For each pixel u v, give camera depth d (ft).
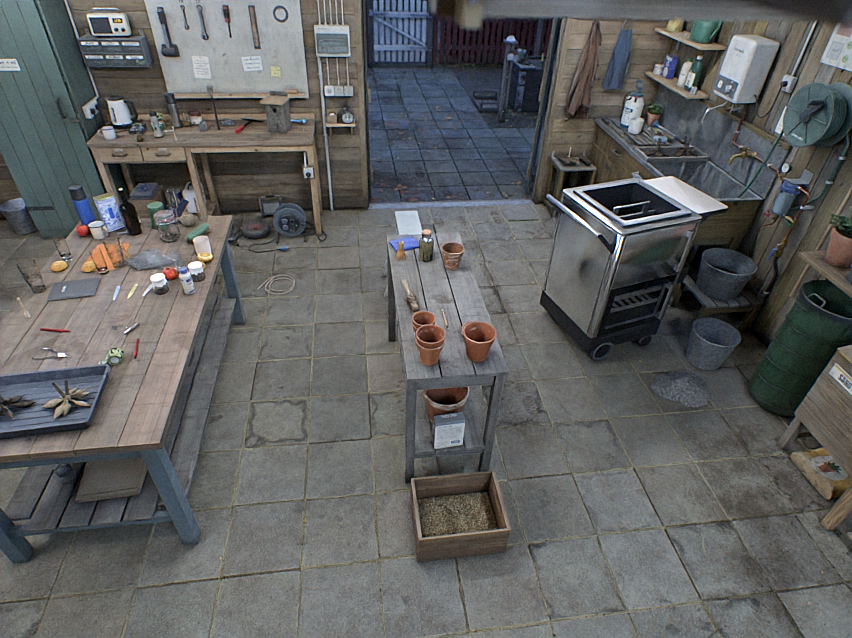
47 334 7.949
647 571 8.096
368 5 29.470
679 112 14.976
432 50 31.521
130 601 7.506
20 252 14.434
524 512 8.806
